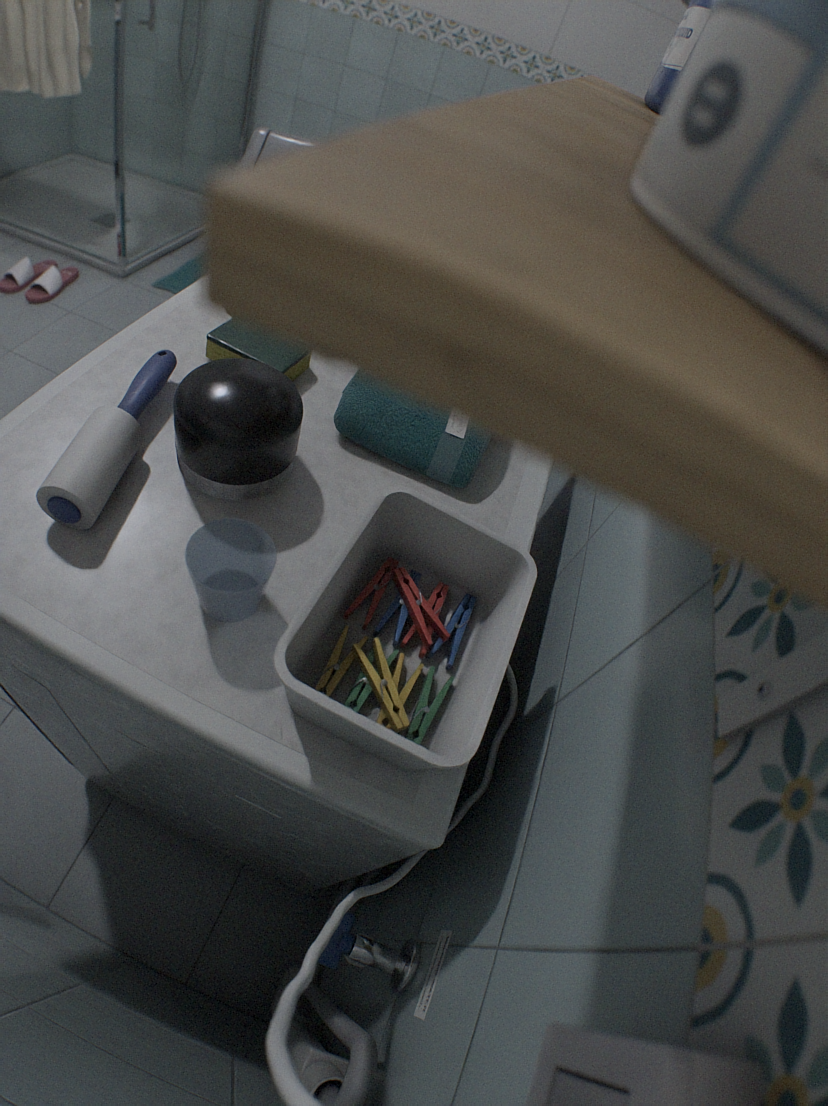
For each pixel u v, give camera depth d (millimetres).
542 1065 167
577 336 63
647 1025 178
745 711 219
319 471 540
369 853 463
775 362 81
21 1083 226
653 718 302
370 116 2090
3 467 436
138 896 913
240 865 1006
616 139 188
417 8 1730
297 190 66
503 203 86
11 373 1572
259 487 487
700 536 76
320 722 375
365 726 327
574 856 306
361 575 475
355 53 1914
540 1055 171
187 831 914
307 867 680
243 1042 615
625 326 68
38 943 572
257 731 377
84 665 366
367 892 390
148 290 2018
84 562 410
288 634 348
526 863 360
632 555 449
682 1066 119
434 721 417
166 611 409
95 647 375
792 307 93
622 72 1688
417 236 67
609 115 247
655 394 64
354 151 83
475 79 1870
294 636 349
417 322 68
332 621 439
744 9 77
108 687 370
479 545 459
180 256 2226
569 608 547
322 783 368
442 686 437
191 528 459
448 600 489
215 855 1003
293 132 2227
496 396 72
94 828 959
